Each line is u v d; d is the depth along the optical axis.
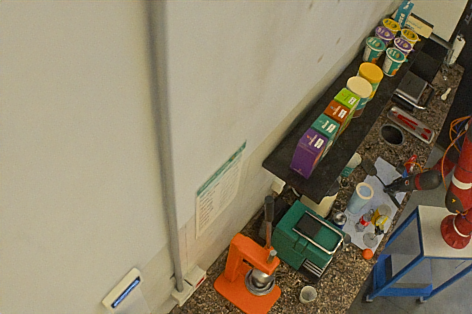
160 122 0.629
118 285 0.886
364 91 1.467
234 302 1.610
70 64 0.419
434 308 2.543
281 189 1.756
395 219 1.934
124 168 0.648
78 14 0.386
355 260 1.787
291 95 1.238
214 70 0.724
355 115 1.547
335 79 1.675
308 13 0.959
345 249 1.818
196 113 0.762
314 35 1.098
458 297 2.597
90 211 0.626
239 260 1.454
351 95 1.415
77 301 0.757
